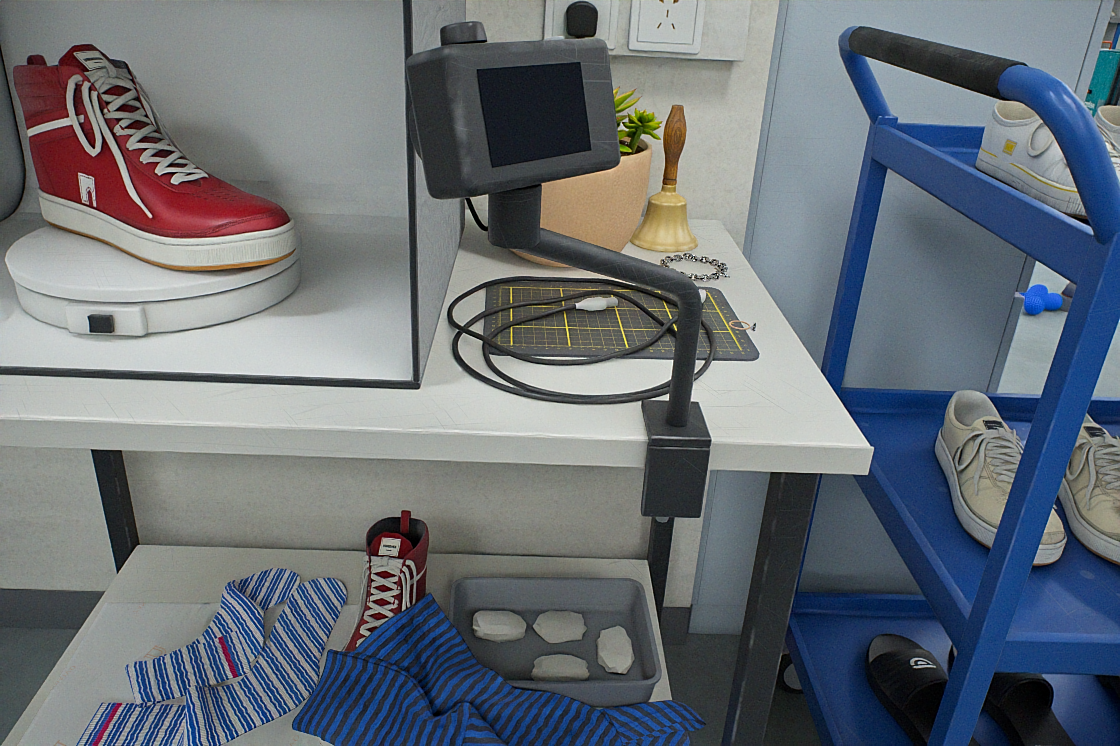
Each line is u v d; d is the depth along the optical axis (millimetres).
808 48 1093
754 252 1208
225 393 647
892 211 1185
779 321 830
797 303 1241
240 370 667
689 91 1094
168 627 1165
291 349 706
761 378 714
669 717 1057
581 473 1336
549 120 428
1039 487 700
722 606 1486
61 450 1306
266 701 1056
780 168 1157
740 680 768
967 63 687
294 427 609
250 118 996
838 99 1120
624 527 1381
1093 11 1079
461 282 885
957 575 898
